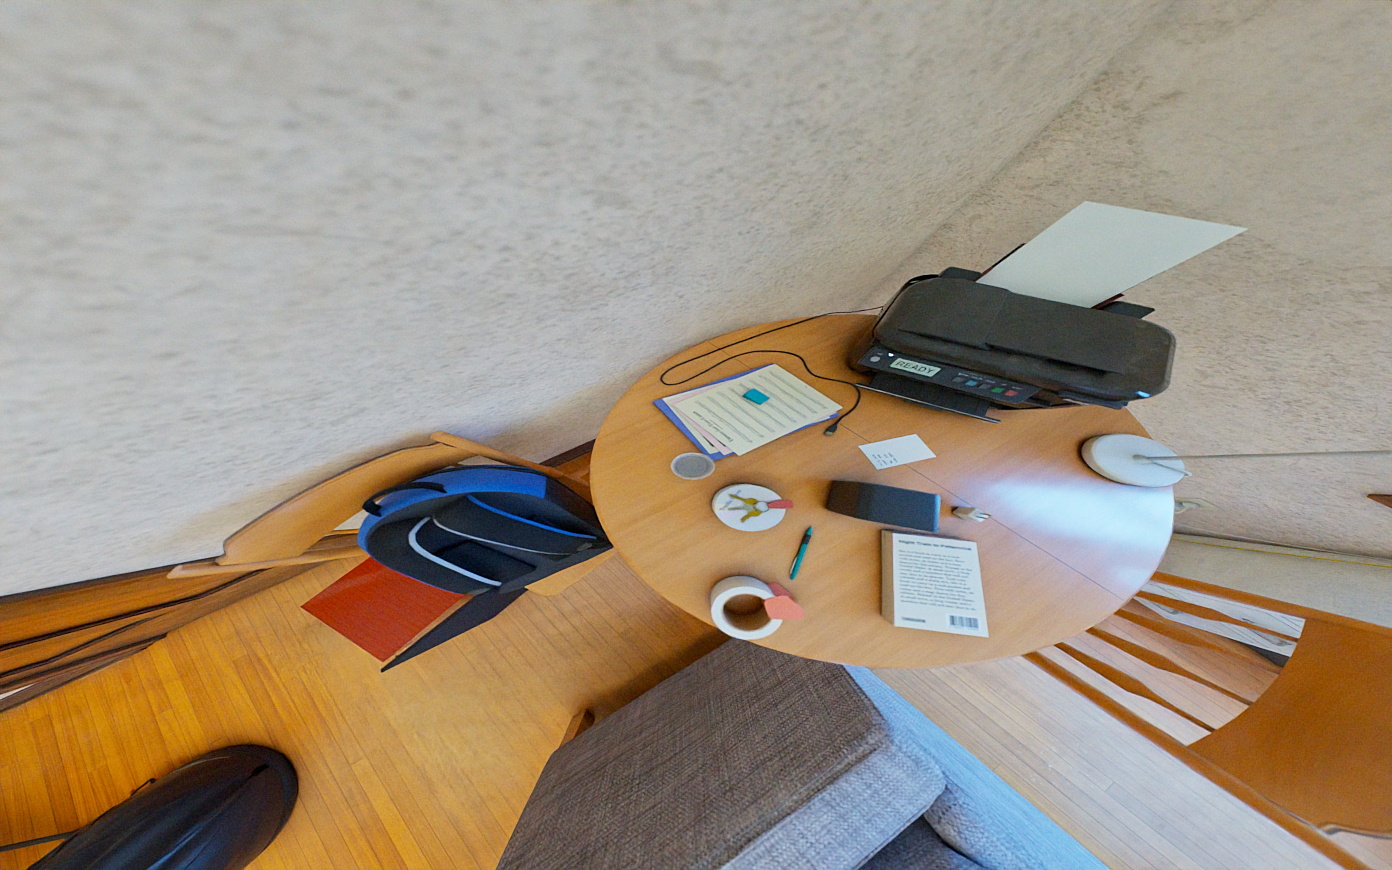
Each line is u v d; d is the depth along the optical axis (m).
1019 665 1.011
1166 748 0.417
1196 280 0.584
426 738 0.929
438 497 0.471
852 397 0.656
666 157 0.286
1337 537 0.778
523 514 0.544
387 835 0.844
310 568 1.110
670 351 0.734
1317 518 0.772
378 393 0.407
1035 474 0.585
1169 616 1.016
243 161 0.175
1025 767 0.906
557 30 0.183
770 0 0.215
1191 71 0.433
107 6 0.123
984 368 0.486
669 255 0.414
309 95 0.165
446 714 0.953
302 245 0.224
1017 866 0.426
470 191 0.240
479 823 0.854
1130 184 0.543
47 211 0.161
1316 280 0.504
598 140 0.247
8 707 0.944
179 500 0.426
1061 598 0.496
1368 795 0.345
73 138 0.146
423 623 0.767
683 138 0.277
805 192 0.421
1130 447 0.586
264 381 0.313
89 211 0.167
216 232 0.197
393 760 0.908
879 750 0.485
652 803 0.560
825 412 0.624
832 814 0.454
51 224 0.166
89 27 0.125
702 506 0.557
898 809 0.456
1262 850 0.837
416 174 0.215
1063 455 0.601
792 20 0.231
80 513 0.366
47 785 0.883
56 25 0.122
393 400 0.435
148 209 0.176
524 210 0.272
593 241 0.337
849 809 0.456
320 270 0.244
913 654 0.463
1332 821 0.336
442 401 0.493
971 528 0.542
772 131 0.311
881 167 0.445
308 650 1.021
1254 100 0.423
